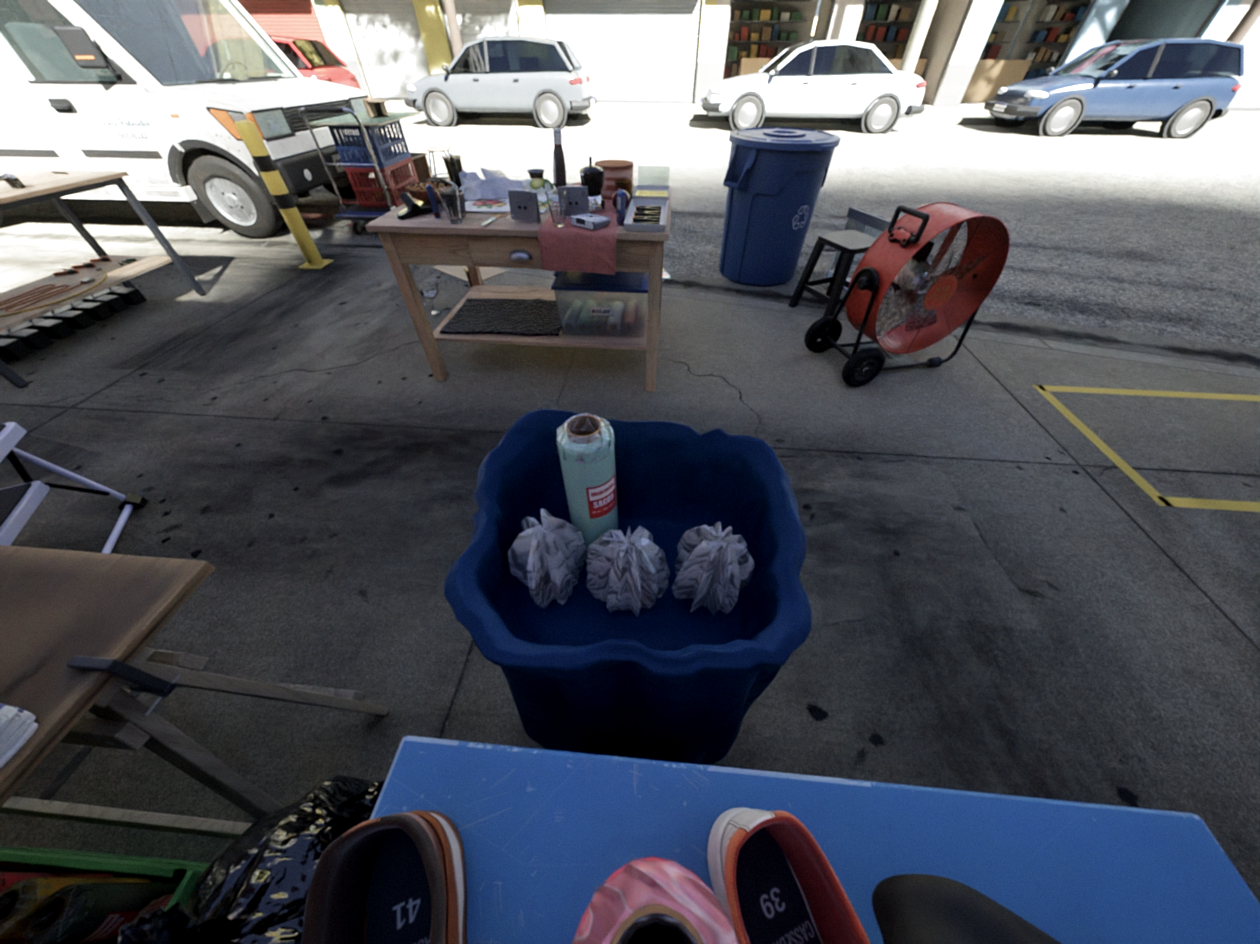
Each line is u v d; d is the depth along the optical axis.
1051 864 0.349
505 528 0.584
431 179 4.552
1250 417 1.967
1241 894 0.337
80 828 0.912
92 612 0.523
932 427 1.905
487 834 0.361
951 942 0.228
